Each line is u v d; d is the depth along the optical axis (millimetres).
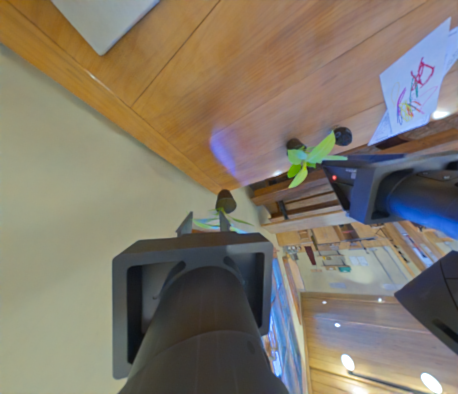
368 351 1744
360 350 1771
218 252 70
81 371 176
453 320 69
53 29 162
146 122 277
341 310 2956
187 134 309
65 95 249
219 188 562
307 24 171
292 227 1570
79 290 194
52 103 229
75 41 171
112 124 314
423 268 4311
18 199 171
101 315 207
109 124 308
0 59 192
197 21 163
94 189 246
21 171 180
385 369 1473
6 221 159
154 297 76
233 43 182
